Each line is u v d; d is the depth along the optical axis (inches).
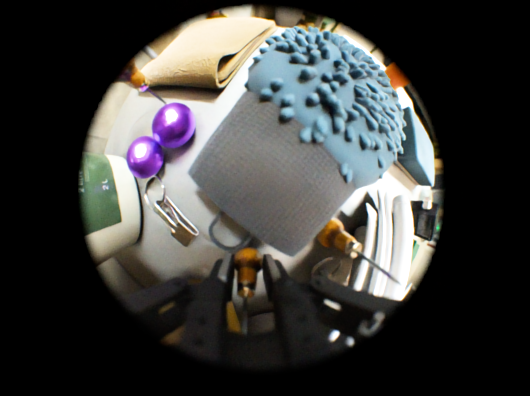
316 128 2.48
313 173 2.72
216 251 4.65
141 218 4.33
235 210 2.73
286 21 13.00
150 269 4.60
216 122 4.25
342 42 1.97
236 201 2.72
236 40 3.01
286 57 2.25
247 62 4.02
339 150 2.59
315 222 2.99
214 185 2.72
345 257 5.02
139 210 3.97
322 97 2.28
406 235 2.30
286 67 2.29
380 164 2.58
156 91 3.83
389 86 2.22
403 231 2.49
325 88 2.08
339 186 2.88
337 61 1.99
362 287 2.30
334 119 2.40
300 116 2.51
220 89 4.11
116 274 3.37
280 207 2.77
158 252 4.54
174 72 2.77
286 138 2.62
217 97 4.14
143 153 2.82
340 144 2.55
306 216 2.88
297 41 2.04
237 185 2.69
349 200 4.76
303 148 2.63
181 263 4.63
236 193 2.70
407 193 5.09
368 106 2.12
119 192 2.83
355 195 4.76
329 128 2.50
